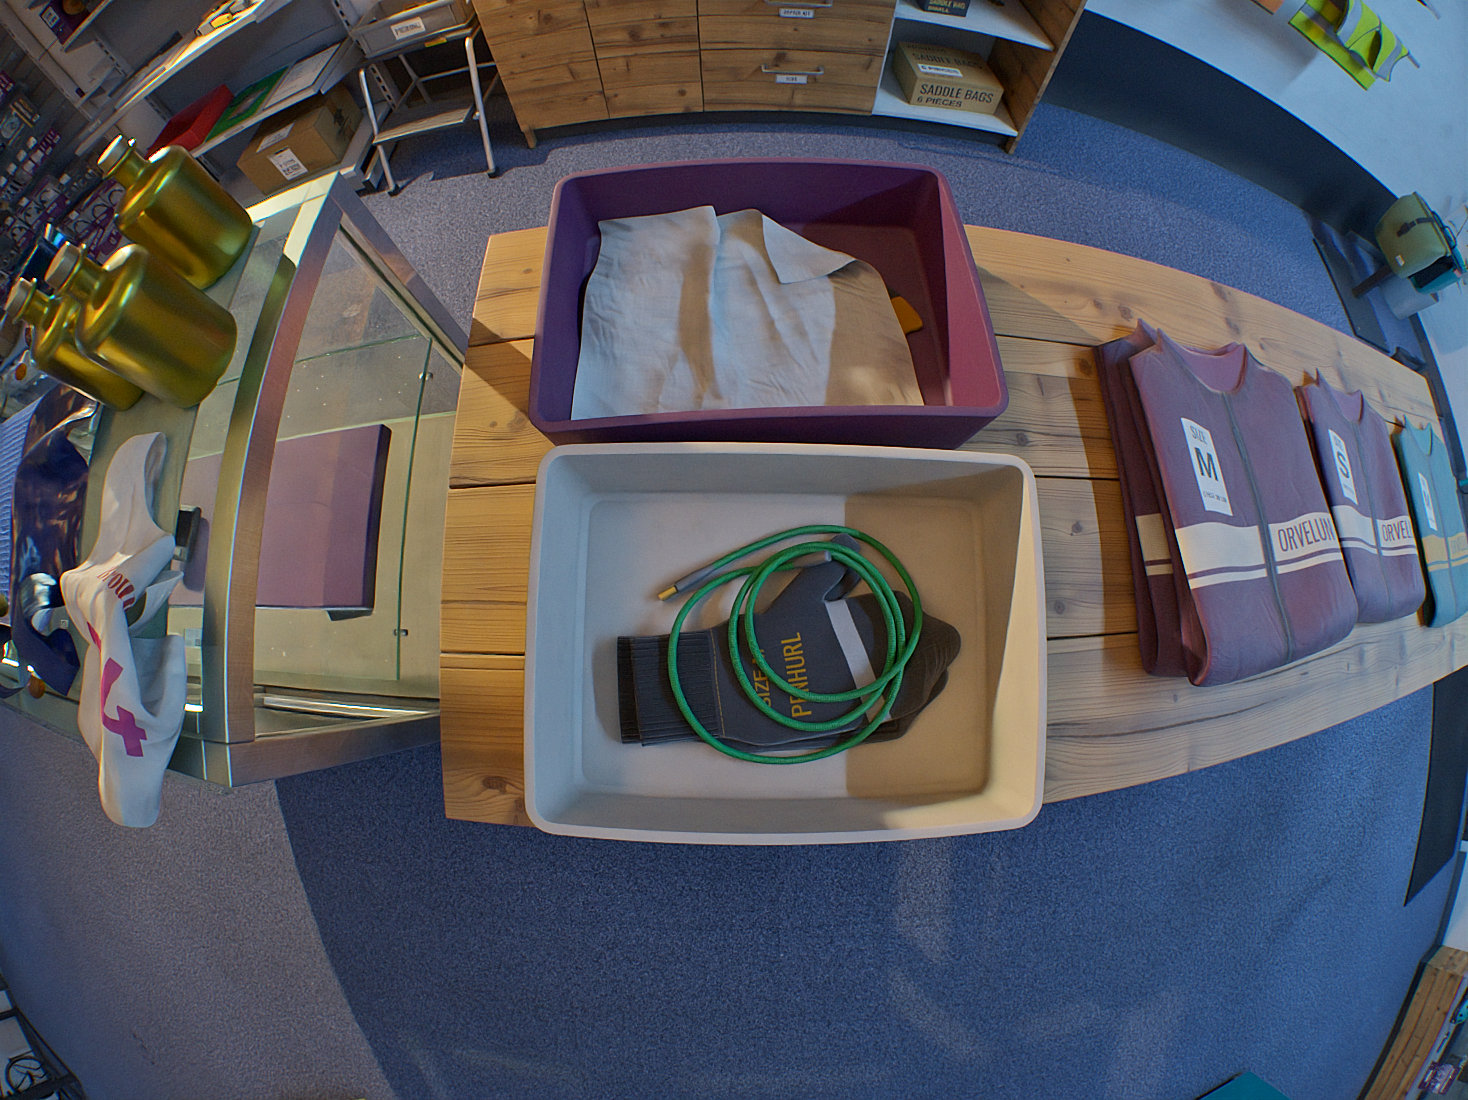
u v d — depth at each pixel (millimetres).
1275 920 1075
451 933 1136
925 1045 1081
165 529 280
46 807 1127
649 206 483
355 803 1185
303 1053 1043
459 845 1173
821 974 1123
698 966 1129
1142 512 456
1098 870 1143
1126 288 521
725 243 505
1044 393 498
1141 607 456
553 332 430
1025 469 388
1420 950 918
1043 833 1164
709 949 1136
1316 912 1062
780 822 377
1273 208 1499
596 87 1242
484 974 1120
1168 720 449
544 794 375
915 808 397
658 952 1135
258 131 1164
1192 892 1117
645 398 489
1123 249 1410
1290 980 1021
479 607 472
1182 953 1086
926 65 1264
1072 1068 1041
